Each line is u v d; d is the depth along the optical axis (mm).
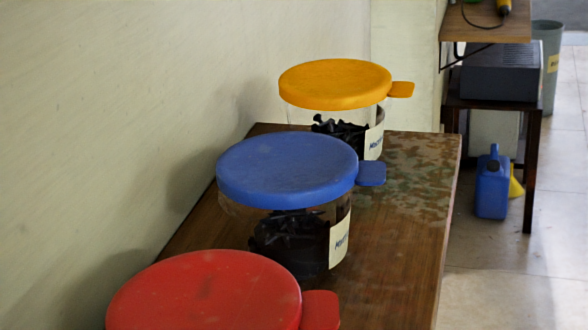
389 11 2339
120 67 423
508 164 3021
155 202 477
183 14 501
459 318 2495
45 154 360
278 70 722
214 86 563
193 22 518
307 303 330
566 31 4948
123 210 437
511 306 2539
